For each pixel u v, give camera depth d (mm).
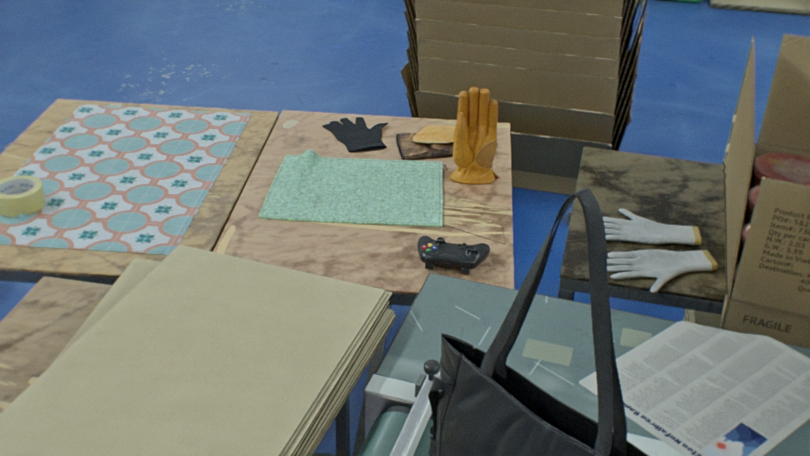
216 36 4946
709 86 4506
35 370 1602
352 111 4151
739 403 1415
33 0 5395
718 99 4370
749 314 1708
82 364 1382
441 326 1564
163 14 5235
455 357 1042
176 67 4553
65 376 1358
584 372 1470
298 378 1367
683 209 2141
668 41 5049
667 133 4030
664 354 1513
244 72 4518
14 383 1572
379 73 4549
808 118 2221
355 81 4453
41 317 1731
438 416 1086
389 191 2171
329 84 4414
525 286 925
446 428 1062
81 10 5261
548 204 3466
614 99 3227
